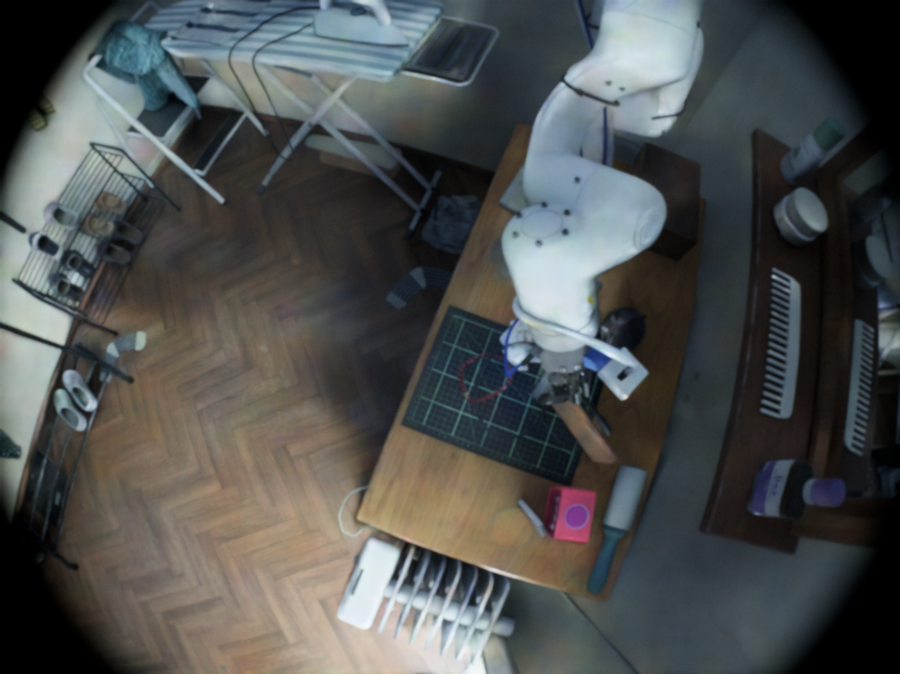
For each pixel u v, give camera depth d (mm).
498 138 1601
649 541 634
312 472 1533
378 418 1589
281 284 1717
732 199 739
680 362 732
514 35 1101
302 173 1857
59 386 1580
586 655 631
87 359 1619
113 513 1447
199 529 1456
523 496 674
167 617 1345
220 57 977
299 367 1631
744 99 750
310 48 955
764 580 342
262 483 1515
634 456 690
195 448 1539
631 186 327
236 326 1669
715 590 414
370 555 899
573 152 400
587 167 357
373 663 1345
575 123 376
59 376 1593
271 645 1346
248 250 1756
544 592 1001
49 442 1442
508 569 642
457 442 692
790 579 306
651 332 746
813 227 361
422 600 900
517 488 677
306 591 1415
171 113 1435
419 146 1830
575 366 438
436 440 695
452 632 862
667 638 452
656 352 736
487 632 864
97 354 1626
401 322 1682
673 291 767
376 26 900
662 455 724
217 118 1963
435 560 1134
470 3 1034
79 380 1479
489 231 790
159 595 1368
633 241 341
